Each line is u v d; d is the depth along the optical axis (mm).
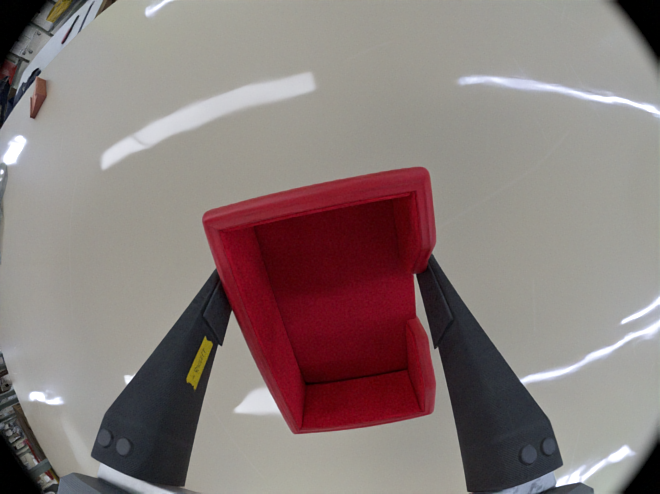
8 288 308
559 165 176
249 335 81
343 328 116
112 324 242
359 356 121
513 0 168
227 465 229
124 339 240
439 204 194
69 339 262
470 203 190
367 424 98
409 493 203
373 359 122
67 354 266
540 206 181
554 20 161
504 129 183
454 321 68
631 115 153
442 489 199
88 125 244
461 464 196
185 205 221
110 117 236
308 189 68
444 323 72
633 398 160
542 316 184
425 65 189
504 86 180
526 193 183
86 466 295
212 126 216
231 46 212
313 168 205
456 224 193
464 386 56
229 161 214
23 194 281
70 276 254
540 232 182
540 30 167
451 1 180
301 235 102
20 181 285
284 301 111
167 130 223
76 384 267
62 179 254
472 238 191
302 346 119
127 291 235
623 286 167
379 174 67
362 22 194
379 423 98
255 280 90
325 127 203
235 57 211
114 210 235
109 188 236
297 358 122
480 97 184
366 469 208
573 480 172
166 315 228
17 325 306
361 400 110
